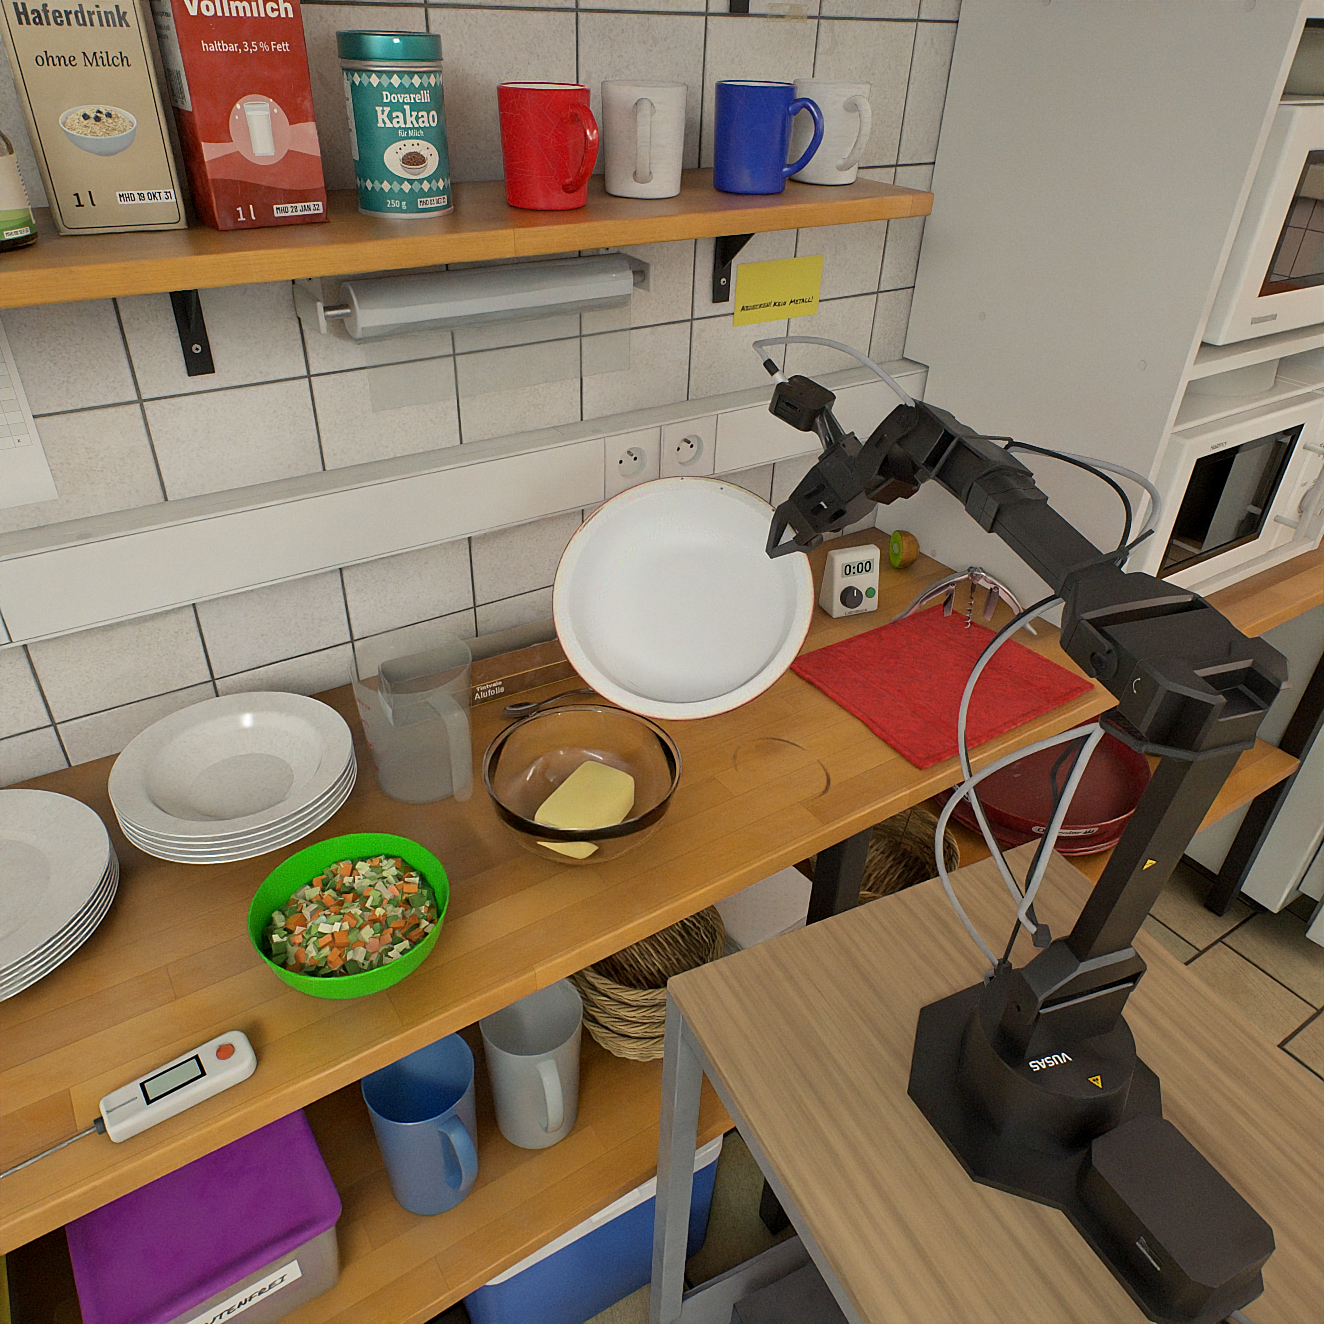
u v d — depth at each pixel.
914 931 1.003
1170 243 1.093
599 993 1.216
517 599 1.284
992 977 0.889
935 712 1.181
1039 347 1.265
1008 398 1.326
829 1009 0.921
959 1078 0.846
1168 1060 0.888
